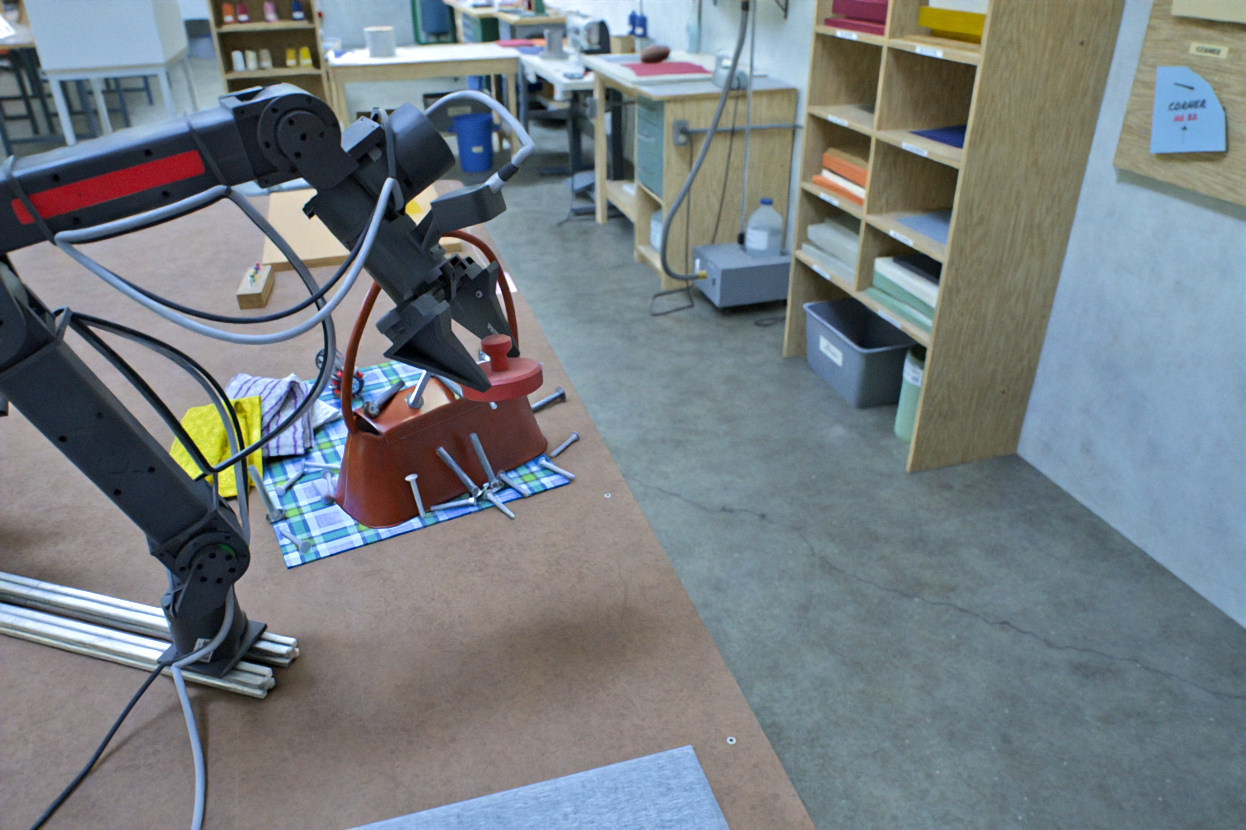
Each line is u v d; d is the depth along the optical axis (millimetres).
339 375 1234
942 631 2112
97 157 580
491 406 1028
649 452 2848
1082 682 1961
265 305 1599
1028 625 2125
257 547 971
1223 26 1898
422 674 803
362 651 829
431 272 687
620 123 5015
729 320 3787
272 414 1130
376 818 672
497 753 725
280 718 759
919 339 2566
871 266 2847
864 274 2854
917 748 1812
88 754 725
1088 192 2377
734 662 2033
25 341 604
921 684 1965
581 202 5429
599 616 869
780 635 2108
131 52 4834
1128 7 2162
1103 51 2213
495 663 814
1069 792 1711
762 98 3806
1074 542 2407
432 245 705
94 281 1724
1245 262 1968
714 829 660
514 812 675
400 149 682
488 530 994
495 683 793
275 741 737
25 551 967
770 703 1924
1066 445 2599
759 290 3782
